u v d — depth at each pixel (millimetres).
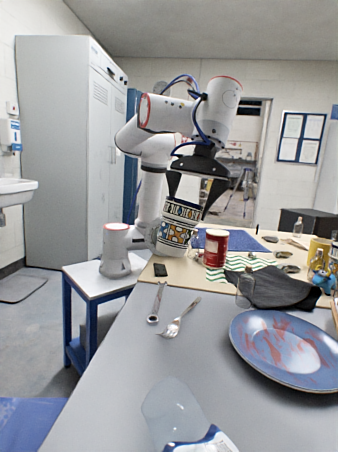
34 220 2200
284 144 3608
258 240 1141
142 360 412
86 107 1934
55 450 278
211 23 2652
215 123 525
